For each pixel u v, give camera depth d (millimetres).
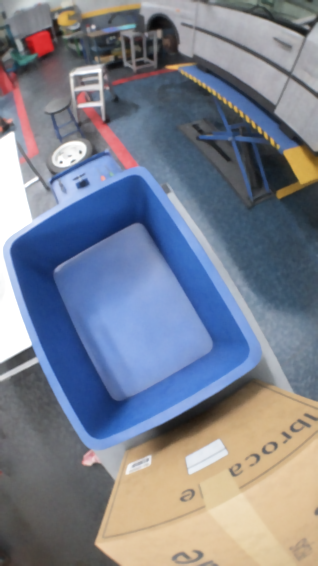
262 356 407
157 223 380
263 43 791
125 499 202
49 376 266
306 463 143
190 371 358
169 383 354
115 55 2772
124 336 413
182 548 122
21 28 2370
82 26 1901
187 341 411
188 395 269
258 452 187
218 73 1381
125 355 405
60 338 337
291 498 134
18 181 1228
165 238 381
